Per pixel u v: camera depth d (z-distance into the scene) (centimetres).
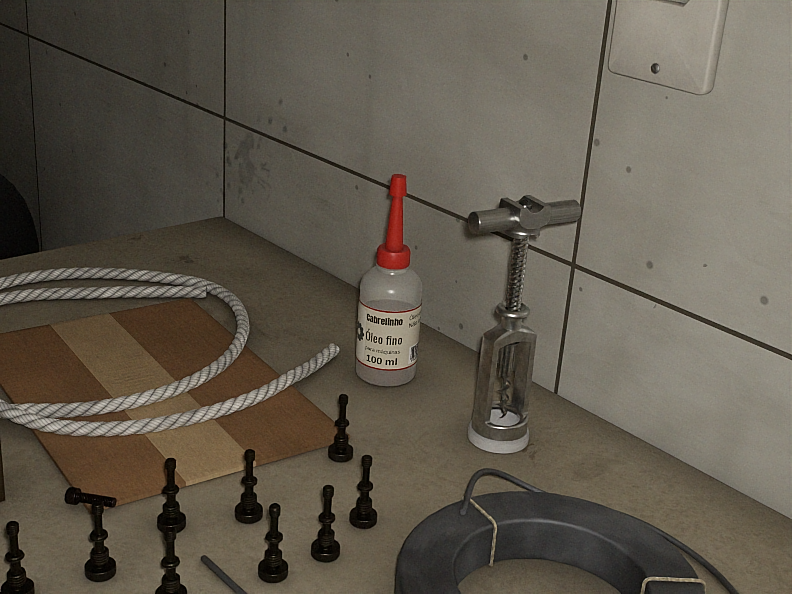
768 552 65.6
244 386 79.3
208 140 112.5
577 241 78.0
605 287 77.0
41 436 71.4
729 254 68.8
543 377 83.4
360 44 91.3
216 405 74.6
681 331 72.9
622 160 73.5
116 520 64.3
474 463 72.6
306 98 98.5
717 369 71.3
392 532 65.0
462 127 84.3
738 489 72.1
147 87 119.7
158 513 65.2
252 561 61.6
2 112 151.5
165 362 81.9
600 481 71.6
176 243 105.1
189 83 113.0
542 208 68.6
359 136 94.0
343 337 88.7
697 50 66.3
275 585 59.9
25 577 57.3
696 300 71.4
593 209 76.3
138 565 60.7
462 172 85.4
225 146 110.3
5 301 89.6
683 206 70.7
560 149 77.4
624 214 74.4
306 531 64.5
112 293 92.1
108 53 124.8
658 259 73.0
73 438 71.5
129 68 121.8
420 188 89.5
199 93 111.9
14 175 153.0
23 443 71.2
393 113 90.0
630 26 69.6
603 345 78.2
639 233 73.8
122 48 122.1
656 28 68.2
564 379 81.8
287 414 76.1
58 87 136.5
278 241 106.8
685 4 66.3
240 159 108.8
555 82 76.5
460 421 77.5
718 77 66.8
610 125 73.7
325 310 93.2
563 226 78.7
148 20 116.5
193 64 111.6
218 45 107.4
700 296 71.1
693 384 73.0
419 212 90.2
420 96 87.1
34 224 151.3
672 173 70.8
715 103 67.3
